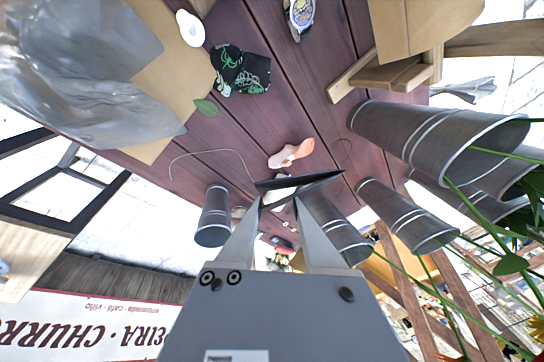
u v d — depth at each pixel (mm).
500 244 191
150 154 384
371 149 512
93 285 1379
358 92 395
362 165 546
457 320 5943
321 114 409
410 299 1190
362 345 57
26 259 466
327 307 69
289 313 67
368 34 330
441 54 235
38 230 419
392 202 476
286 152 420
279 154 431
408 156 287
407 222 427
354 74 349
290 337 60
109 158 373
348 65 356
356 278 80
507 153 243
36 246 446
